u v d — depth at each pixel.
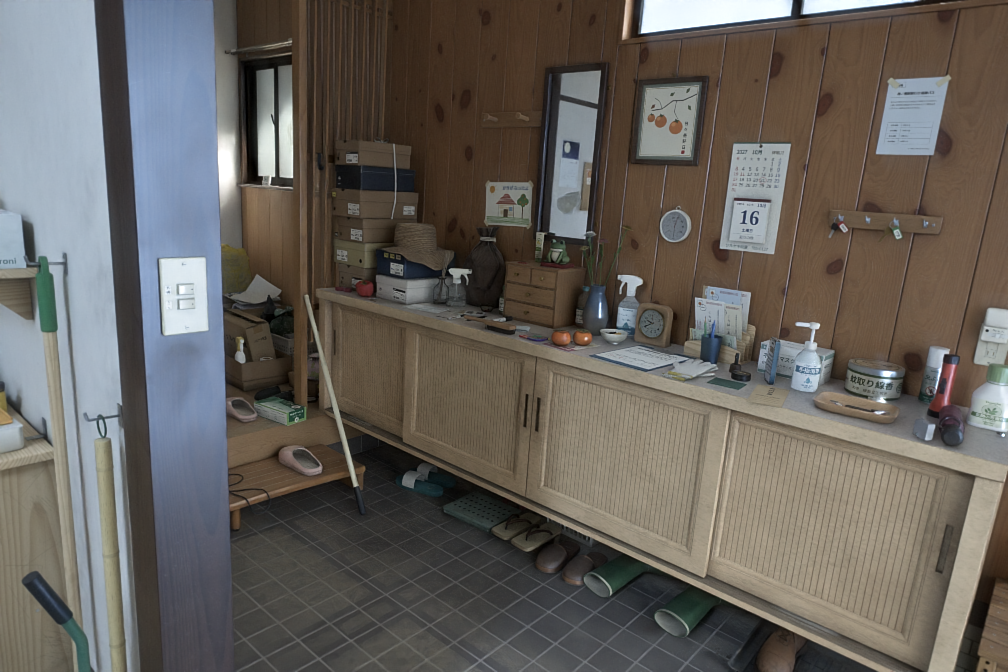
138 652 1.202
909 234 1.916
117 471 1.150
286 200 4.108
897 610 1.679
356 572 2.414
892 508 1.657
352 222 3.073
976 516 1.500
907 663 1.671
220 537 1.148
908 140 1.888
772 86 2.115
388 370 2.959
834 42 1.982
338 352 3.189
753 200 2.183
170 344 1.017
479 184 3.012
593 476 2.234
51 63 1.108
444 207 3.183
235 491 2.678
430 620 2.175
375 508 2.899
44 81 1.145
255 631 2.066
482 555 2.584
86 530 1.326
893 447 1.583
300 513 2.812
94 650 1.402
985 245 1.801
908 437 1.582
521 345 2.330
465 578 2.423
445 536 2.706
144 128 0.930
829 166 2.034
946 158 1.835
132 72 0.905
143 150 0.935
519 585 2.403
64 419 1.239
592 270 2.663
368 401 3.088
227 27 4.192
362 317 3.036
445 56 3.052
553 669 1.989
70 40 1.035
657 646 2.125
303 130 2.980
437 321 2.607
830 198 2.044
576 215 2.667
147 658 1.162
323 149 3.110
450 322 2.573
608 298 2.629
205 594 1.148
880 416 1.661
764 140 2.153
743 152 2.197
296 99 2.952
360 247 3.068
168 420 1.038
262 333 3.620
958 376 1.881
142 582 1.128
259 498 2.668
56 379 1.211
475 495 2.996
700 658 2.081
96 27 0.950
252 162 4.419
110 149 0.974
